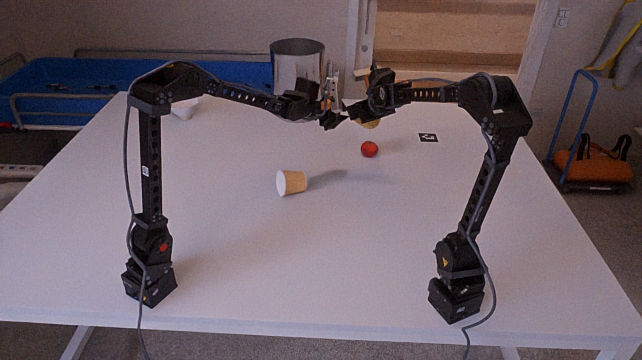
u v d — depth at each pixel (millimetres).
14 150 2923
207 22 2884
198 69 982
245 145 1783
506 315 1126
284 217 1423
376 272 1238
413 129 1923
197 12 2849
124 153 1003
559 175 3143
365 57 3036
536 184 1604
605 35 2782
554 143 3180
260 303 1141
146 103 925
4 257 1251
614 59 2859
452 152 1773
